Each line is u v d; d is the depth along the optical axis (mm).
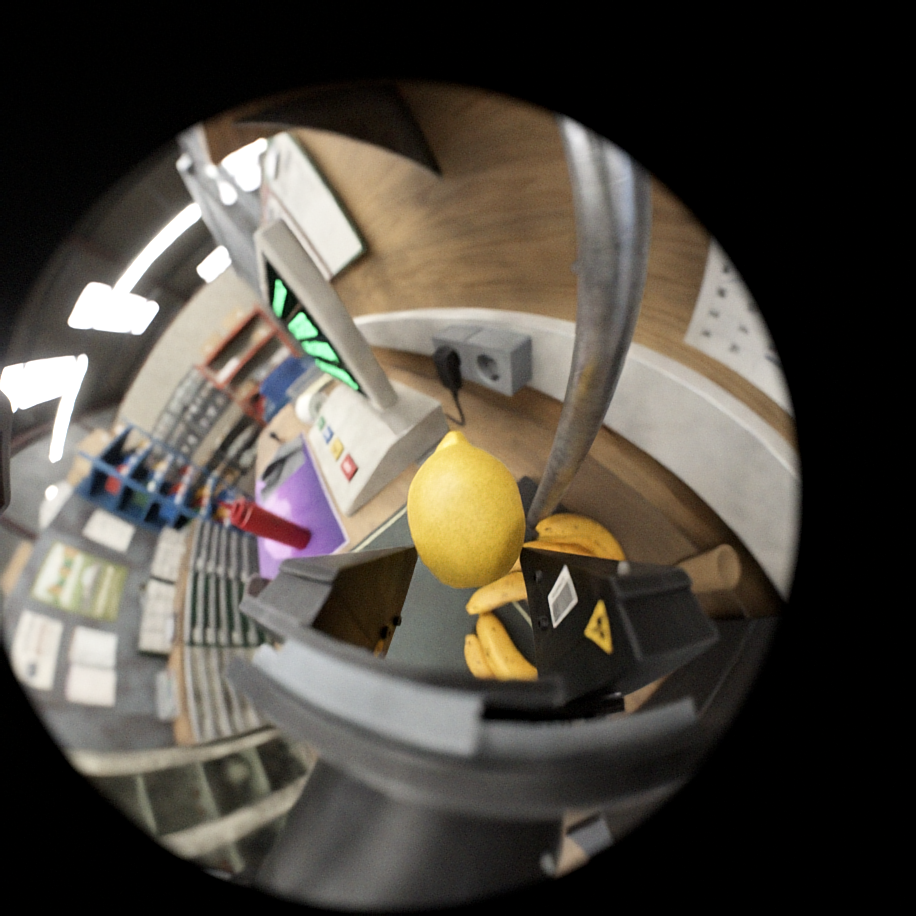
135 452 1120
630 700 77
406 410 355
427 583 272
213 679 713
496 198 69
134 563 904
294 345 2691
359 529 375
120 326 1938
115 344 2181
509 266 131
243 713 686
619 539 169
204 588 1103
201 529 1400
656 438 100
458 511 93
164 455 1436
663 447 96
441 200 100
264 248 96
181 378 2010
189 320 1589
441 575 105
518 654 147
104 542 720
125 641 540
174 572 1109
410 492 123
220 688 690
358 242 221
